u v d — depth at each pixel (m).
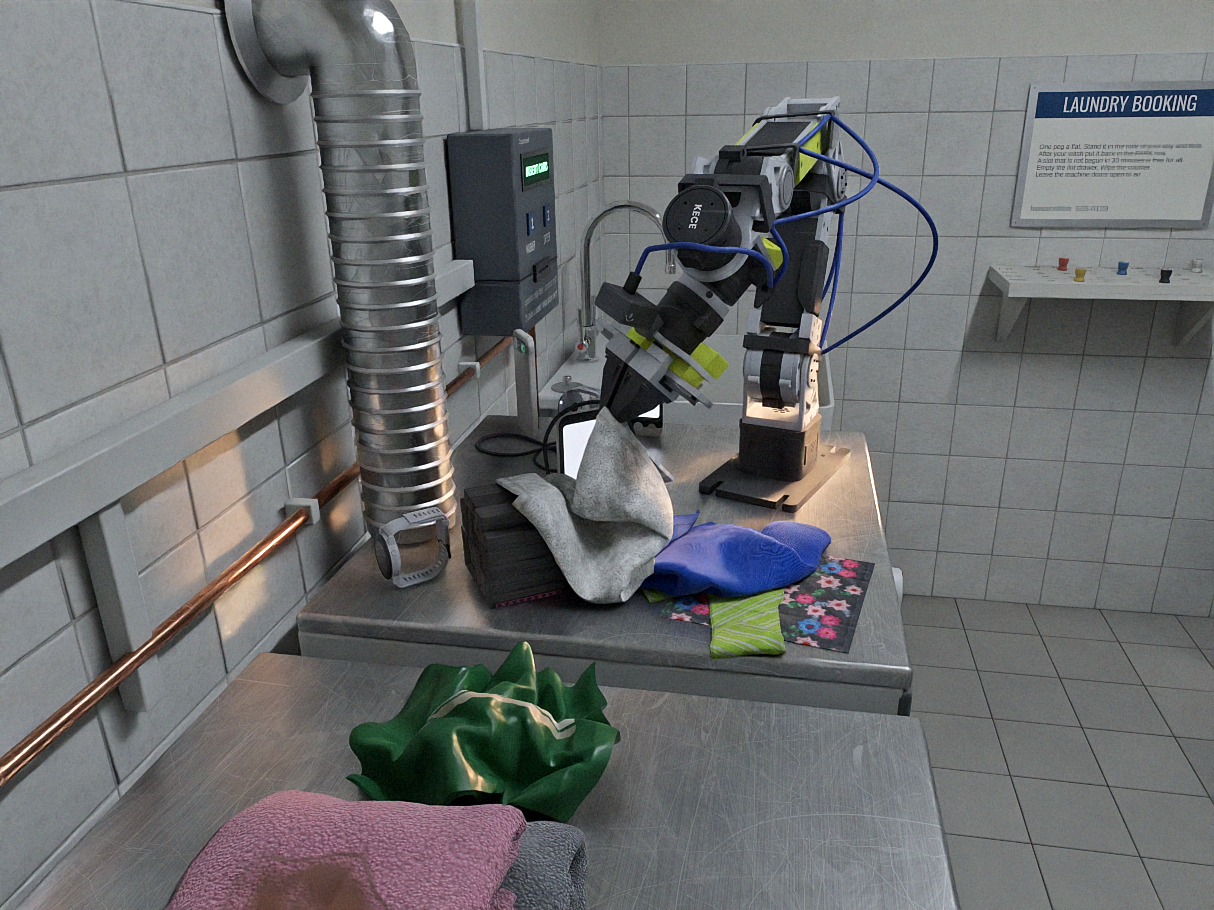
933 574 2.739
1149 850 1.832
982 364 2.489
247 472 0.885
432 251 0.938
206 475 0.822
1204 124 2.180
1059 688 2.332
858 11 2.244
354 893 0.412
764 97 2.348
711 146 2.415
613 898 0.558
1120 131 2.217
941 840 0.598
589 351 2.082
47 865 0.661
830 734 0.698
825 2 2.250
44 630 0.647
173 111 0.752
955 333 2.473
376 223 0.878
